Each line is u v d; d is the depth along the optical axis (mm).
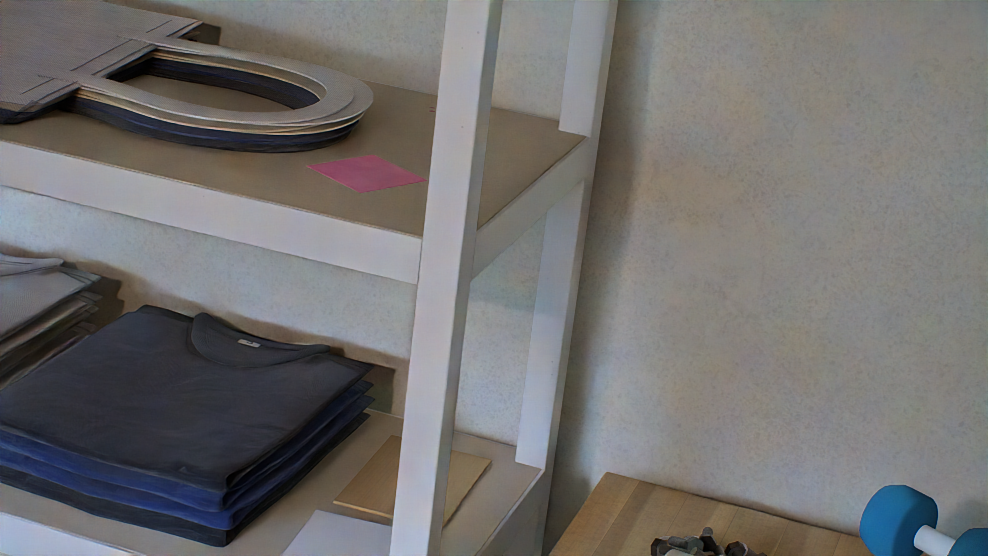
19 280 1995
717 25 1769
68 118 1662
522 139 1757
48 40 1786
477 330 1958
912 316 1795
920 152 1743
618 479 1897
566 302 1853
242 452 1717
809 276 1817
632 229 1864
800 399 1861
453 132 1444
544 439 1910
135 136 1637
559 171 1706
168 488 1684
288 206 1518
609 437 1945
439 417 1528
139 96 1654
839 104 1754
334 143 1676
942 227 1758
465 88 1429
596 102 1780
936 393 1811
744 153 1800
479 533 1783
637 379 1914
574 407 1948
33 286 1978
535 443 1915
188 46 1805
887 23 1716
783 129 1780
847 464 1866
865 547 1823
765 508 1911
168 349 1920
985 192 1734
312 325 2023
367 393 2027
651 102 1815
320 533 1717
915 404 1822
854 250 1794
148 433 1743
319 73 1764
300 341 2035
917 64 1718
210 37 1955
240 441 1739
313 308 2016
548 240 1838
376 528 1737
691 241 1847
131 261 2076
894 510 1557
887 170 1759
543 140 1761
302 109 1662
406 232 1491
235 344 1961
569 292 1850
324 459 1887
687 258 1854
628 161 1842
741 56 1771
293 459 1806
